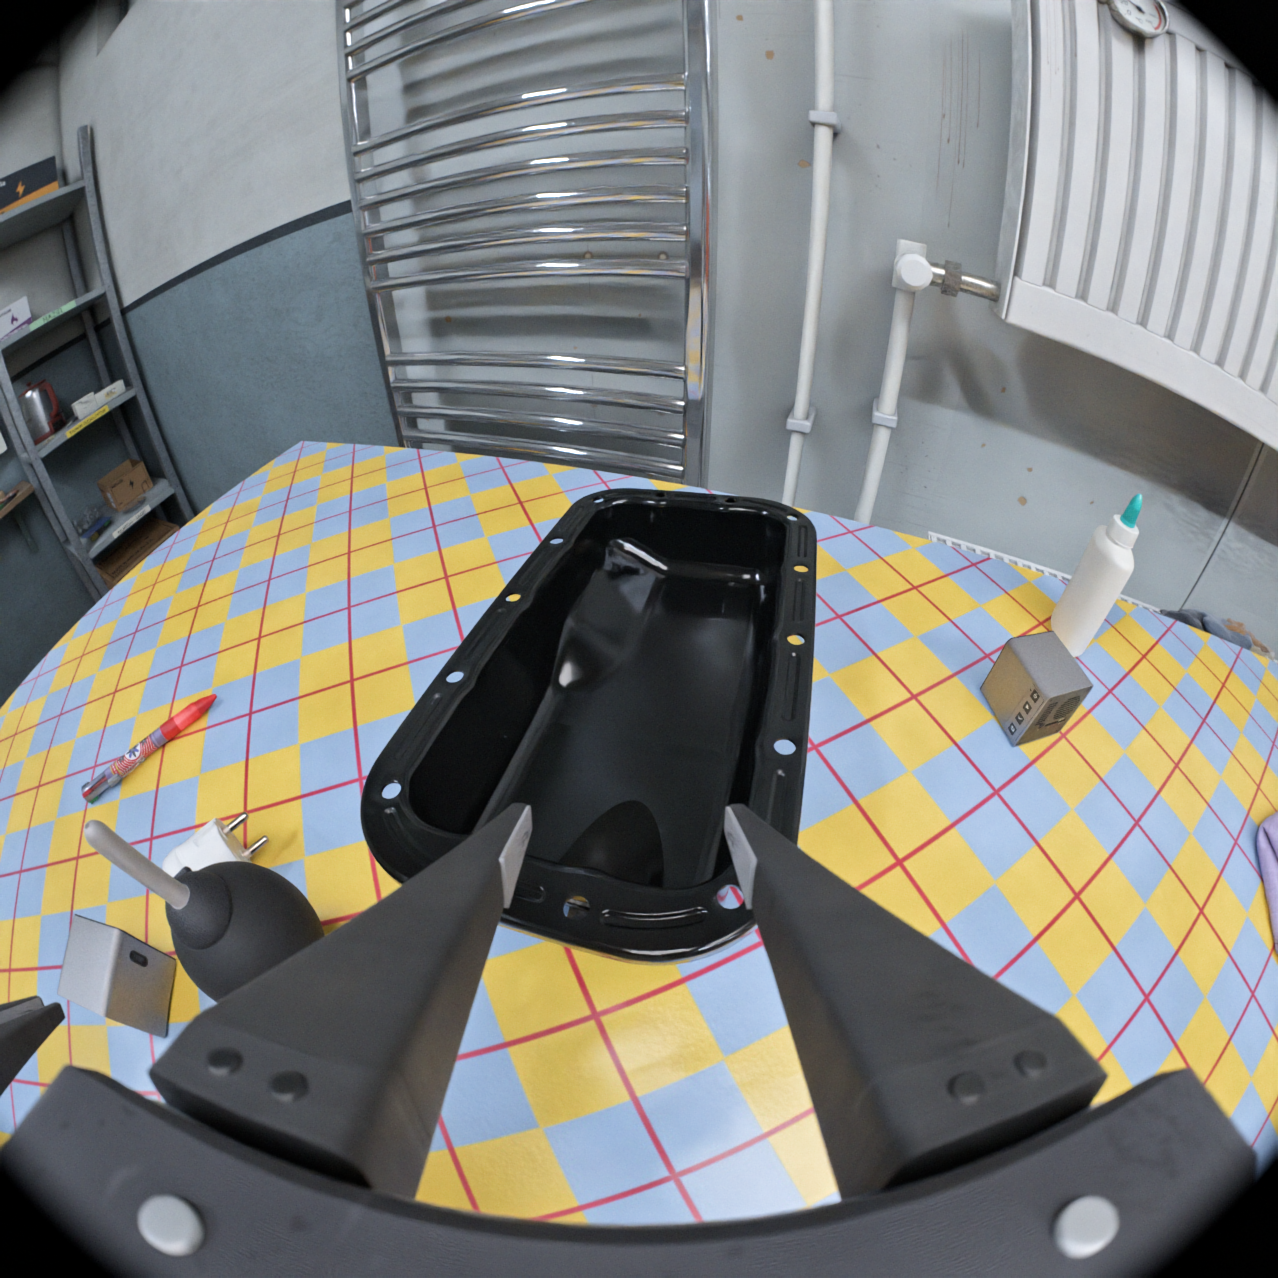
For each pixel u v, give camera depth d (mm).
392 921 76
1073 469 506
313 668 355
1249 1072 89
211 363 1011
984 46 238
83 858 224
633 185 431
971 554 438
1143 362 303
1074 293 304
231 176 627
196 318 924
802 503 712
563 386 628
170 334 997
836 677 340
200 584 439
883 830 261
